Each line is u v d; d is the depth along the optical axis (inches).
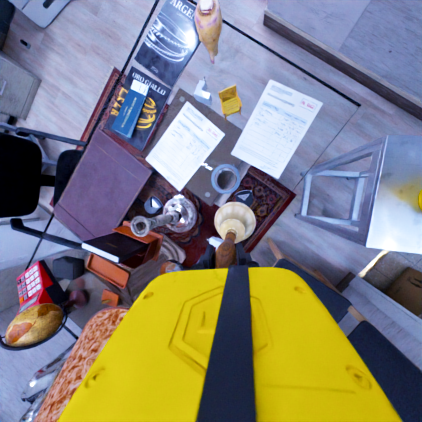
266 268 3.86
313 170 40.24
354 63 41.28
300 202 50.33
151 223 16.59
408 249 20.48
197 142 24.32
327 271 50.85
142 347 2.19
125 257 20.03
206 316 2.62
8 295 47.46
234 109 21.65
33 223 58.26
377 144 21.47
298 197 50.29
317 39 42.14
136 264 23.35
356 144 46.21
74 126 62.09
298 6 38.77
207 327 2.36
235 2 48.24
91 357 13.57
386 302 36.21
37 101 64.00
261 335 2.18
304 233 50.98
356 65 41.38
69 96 61.23
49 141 64.79
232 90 20.05
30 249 50.35
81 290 30.94
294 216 51.03
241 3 47.98
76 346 15.27
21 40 60.25
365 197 22.36
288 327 2.30
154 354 2.06
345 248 49.30
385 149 19.90
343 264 49.83
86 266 29.36
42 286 29.48
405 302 42.55
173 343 2.21
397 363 22.83
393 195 20.21
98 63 57.87
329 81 45.92
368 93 44.56
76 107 61.15
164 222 19.33
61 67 60.66
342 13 34.97
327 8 35.80
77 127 61.90
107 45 56.63
